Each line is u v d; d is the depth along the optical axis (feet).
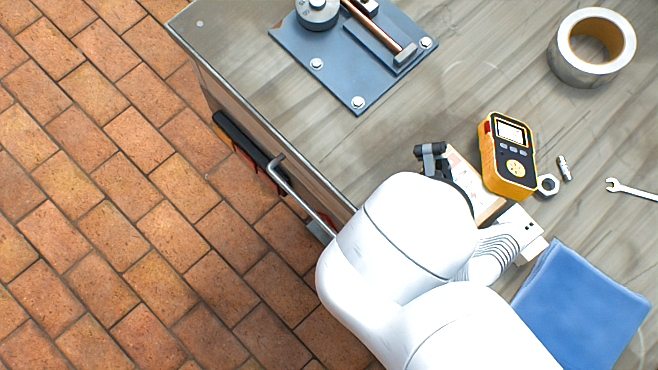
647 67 3.226
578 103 3.176
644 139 3.119
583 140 3.121
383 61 3.188
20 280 5.933
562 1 3.338
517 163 2.872
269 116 3.172
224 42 3.291
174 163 6.244
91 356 5.735
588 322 2.858
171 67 6.541
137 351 5.742
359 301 1.186
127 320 5.820
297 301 5.853
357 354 5.718
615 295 2.885
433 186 1.220
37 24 6.682
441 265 1.196
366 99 3.165
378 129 3.147
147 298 5.875
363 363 5.696
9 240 6.042
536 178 2.860
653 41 3.266
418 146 2.016
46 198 6.161
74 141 6.319
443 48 3.270
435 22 3.313
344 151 3.116
